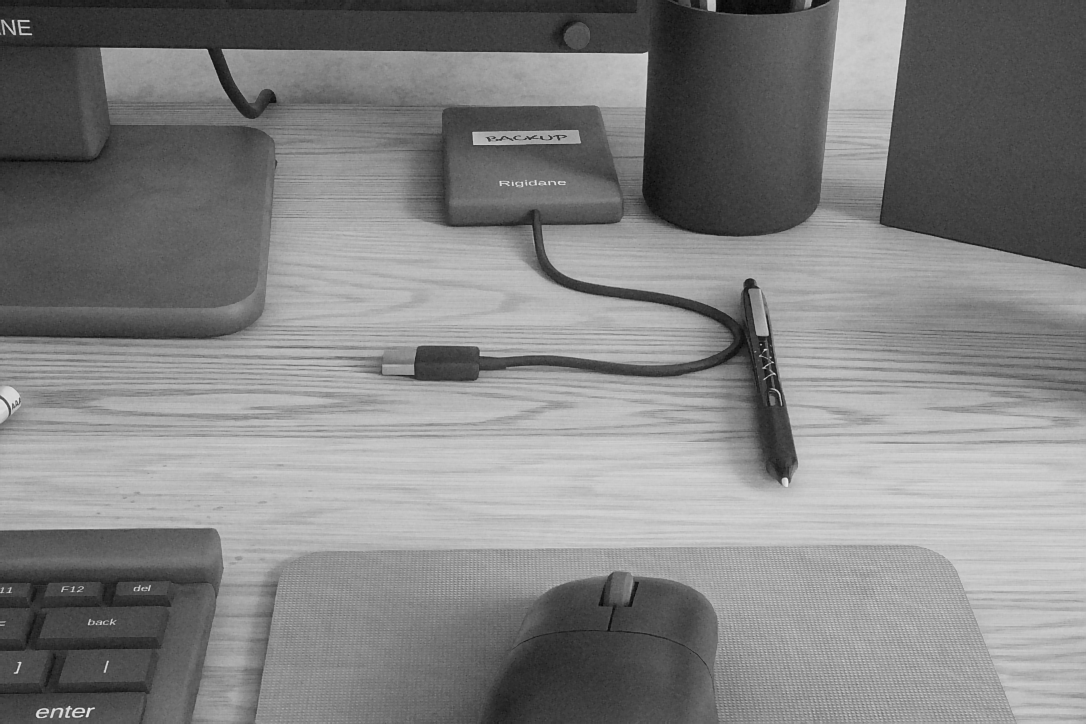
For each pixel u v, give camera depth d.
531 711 0.428
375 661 0.495
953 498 0.576
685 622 0.460
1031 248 0.730
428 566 0.534
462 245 0.737
